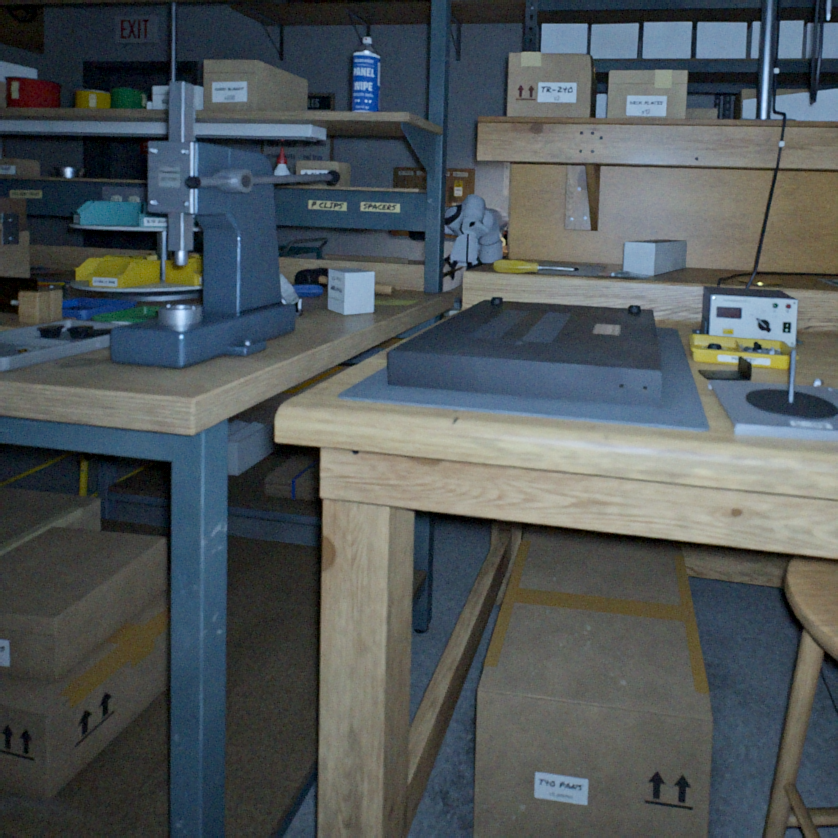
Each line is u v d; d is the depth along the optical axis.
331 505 0.715
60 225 4.134
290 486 1.814
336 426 0.608
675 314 1.198
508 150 1.309
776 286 1.191
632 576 1.302
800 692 0.844
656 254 1.311
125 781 0.924
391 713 0.742
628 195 1.588
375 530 0.708
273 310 0.917
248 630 1.259
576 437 0.576
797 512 0.596
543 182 1.621
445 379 0.687
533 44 1.799
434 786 1.108
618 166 1.589
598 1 1.766
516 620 1.147
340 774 0.729
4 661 0.949
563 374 0.666
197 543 0.693
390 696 0.736
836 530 0.591
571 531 1.606
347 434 0.606
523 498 0.638
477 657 1.431
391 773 0.750
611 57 1.771
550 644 1.087
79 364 0.745
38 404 0.660
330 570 0.719
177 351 0.733
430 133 1.427
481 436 0.586
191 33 4.029
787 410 0.630
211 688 0.718
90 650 1.004
